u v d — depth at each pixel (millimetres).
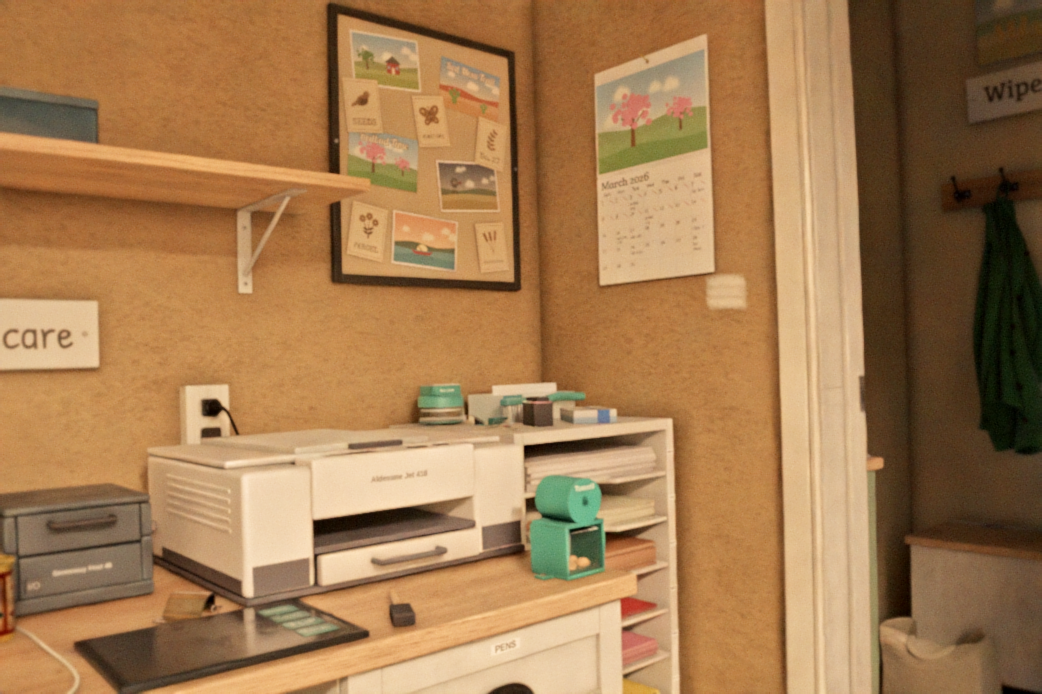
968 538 2597
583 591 1075
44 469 1255
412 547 1144
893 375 2965
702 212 1564
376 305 1635
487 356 1805
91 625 953
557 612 1046
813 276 1401
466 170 1771
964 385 2894
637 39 1683
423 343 1702
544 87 1887
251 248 1477
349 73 1601
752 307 1494
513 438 1351
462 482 1214
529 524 1203
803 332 1409
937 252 2959
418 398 1600
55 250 1274
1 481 1217
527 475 1392
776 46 1433
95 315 1293
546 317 1890
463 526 1212
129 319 1342
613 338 1741
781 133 1429
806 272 1403
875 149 2935
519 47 1890
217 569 1069
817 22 1428
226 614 960
